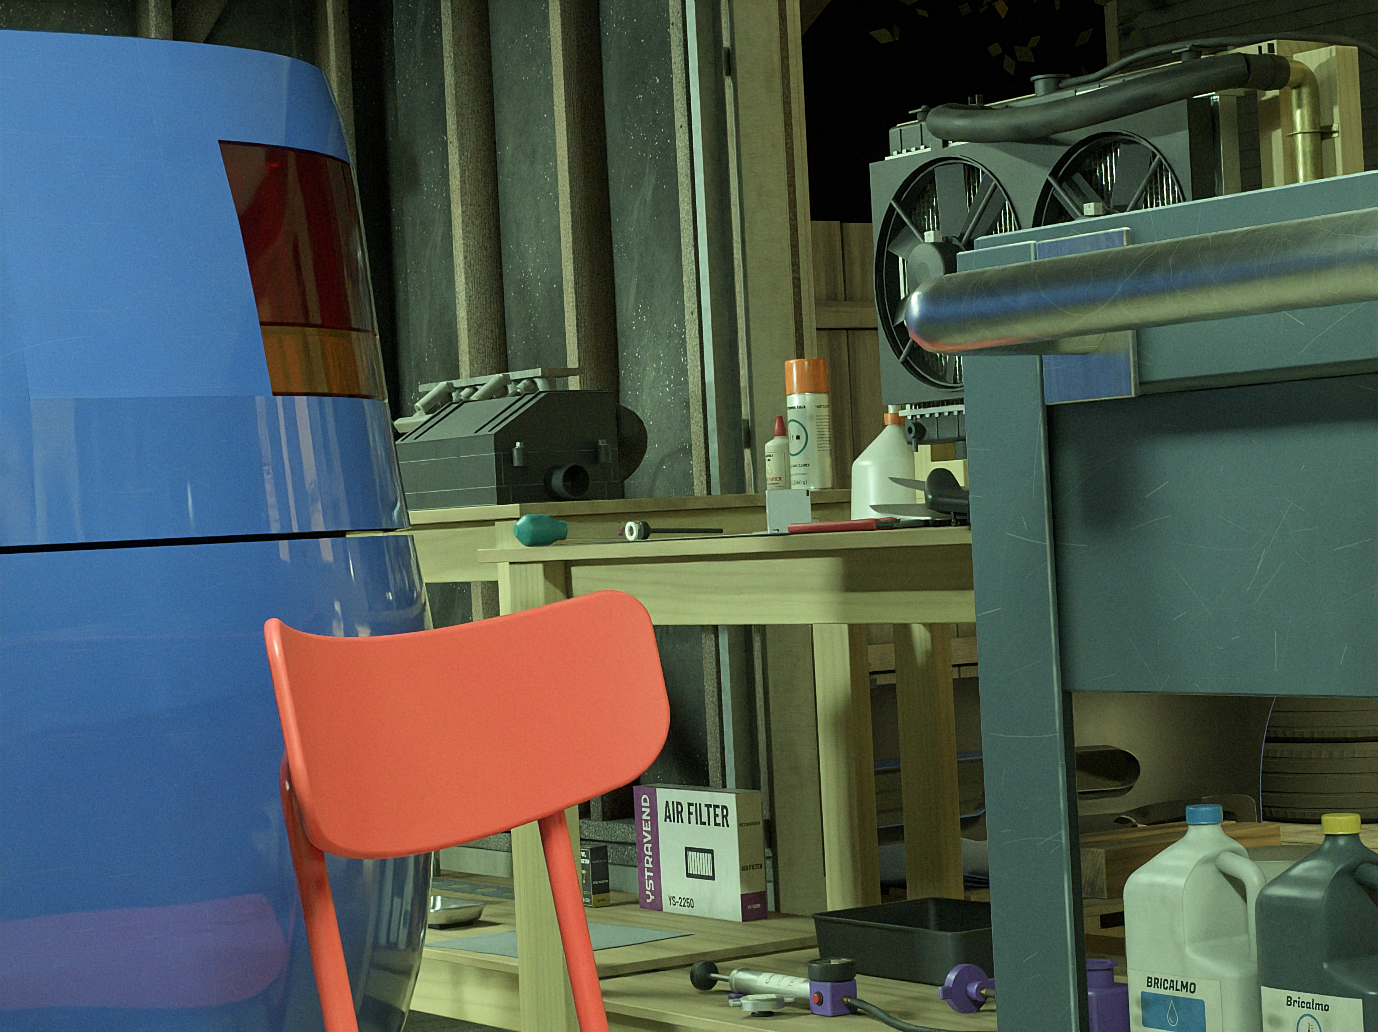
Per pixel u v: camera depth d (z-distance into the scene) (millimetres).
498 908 5062
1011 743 950
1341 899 3078
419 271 6449
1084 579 928
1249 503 869
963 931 4256
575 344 5783
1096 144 3818
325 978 1764
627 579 3955
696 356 5448
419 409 5259
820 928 4173
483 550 4122
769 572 3694
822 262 10164
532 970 4117
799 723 5334
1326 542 845
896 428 4394
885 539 3392
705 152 5292
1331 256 722
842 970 3774
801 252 5372
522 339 6114
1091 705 7497
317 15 6464
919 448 4263
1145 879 3283
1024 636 943
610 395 4457
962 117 3811
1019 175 3917
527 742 1988
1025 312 815
